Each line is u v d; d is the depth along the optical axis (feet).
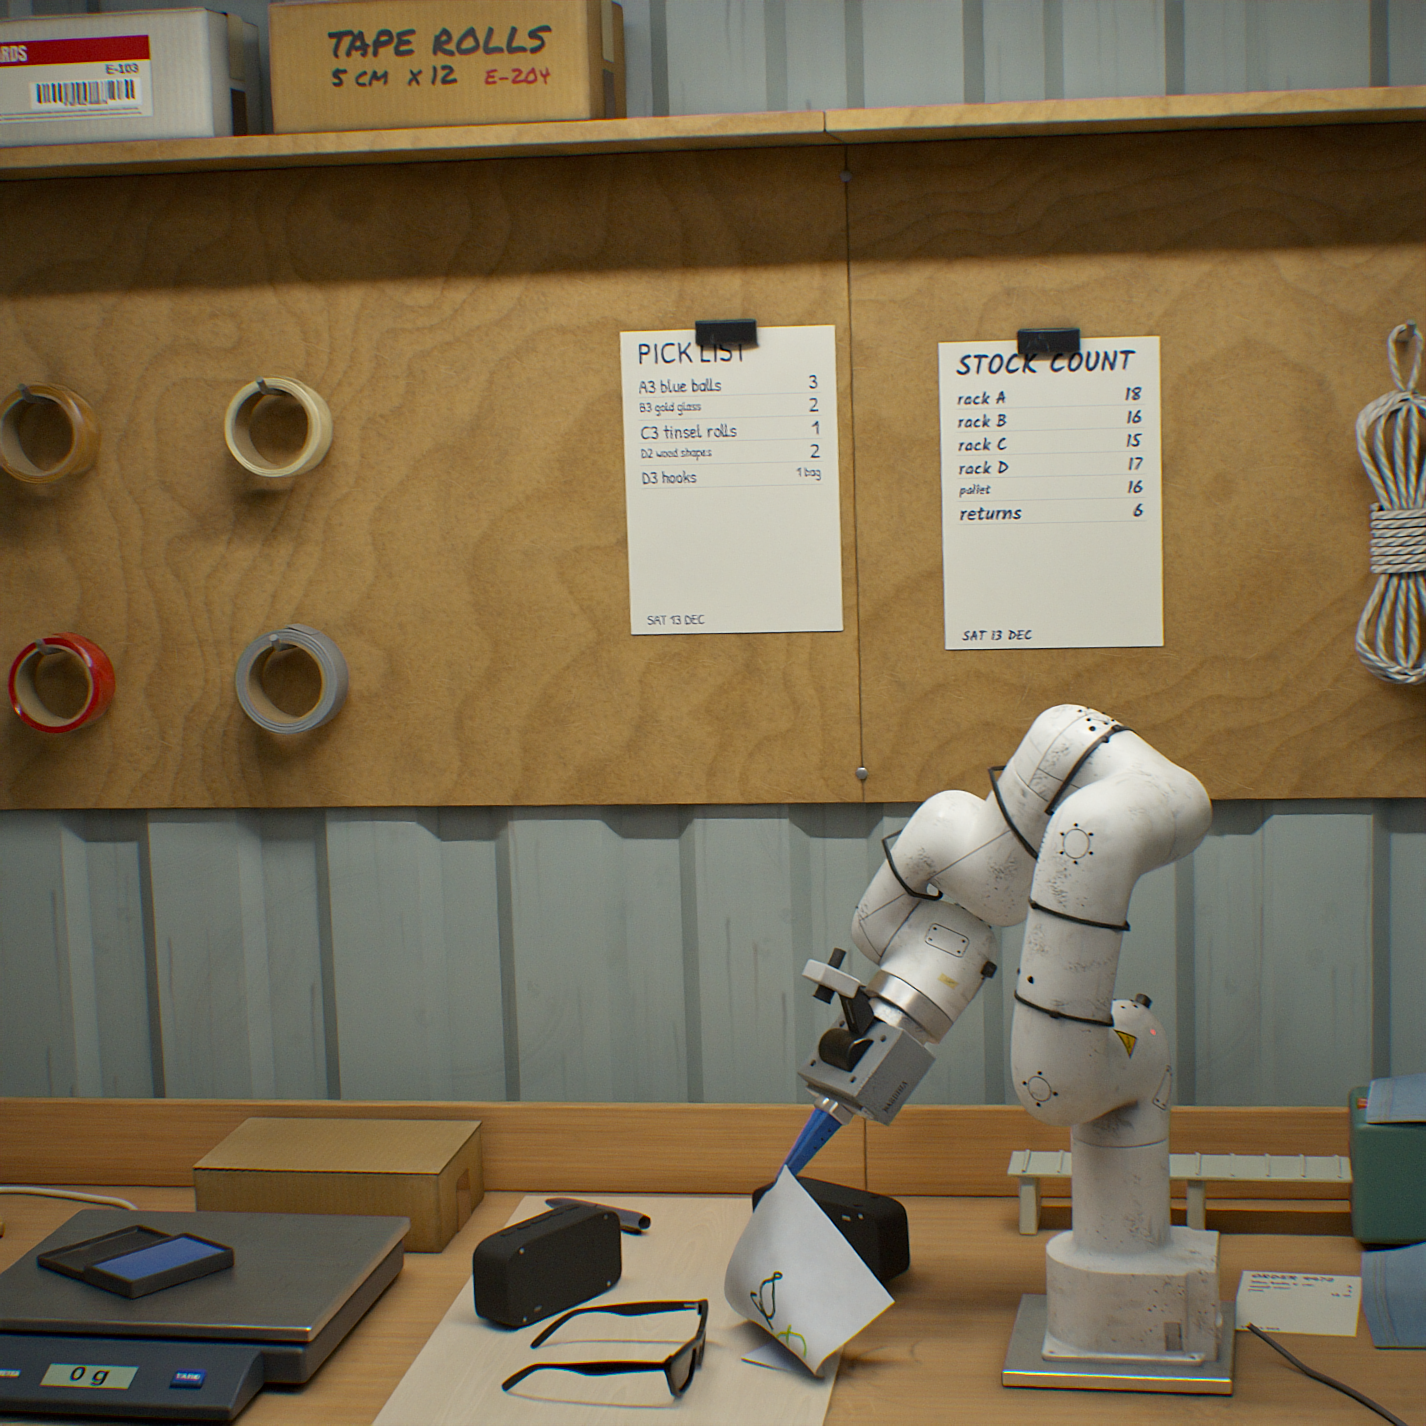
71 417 9.096
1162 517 8.883
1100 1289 7.452
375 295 9.137
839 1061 7.683
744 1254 7.730
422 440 9.183
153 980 9.648
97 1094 9.761
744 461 9.038
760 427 9.015
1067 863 7.057
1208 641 8.917
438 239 9.082
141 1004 9.702
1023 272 8.836
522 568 9.196
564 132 8.360
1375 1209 8.339
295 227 9.142
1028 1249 8.528
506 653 9.244
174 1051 9.652
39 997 9.694
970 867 7.583
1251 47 8.720
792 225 8.916
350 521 9.255
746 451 9.033
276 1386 7.617
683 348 9.014
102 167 8.715
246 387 9.007
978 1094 9.275
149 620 9.401
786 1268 7.587
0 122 8.623
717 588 9.109
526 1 8.342
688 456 9.061
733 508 9.065
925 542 8.999
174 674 9.415
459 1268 8.529
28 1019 9.711
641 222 8.982
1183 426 8.833
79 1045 9.708
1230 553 8.869
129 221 9.217
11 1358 7.555
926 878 7.687
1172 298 8.782
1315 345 8.741
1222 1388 7.321
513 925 9.417
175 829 9.537
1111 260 8.792
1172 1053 9.164
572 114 8.367
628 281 9.014
